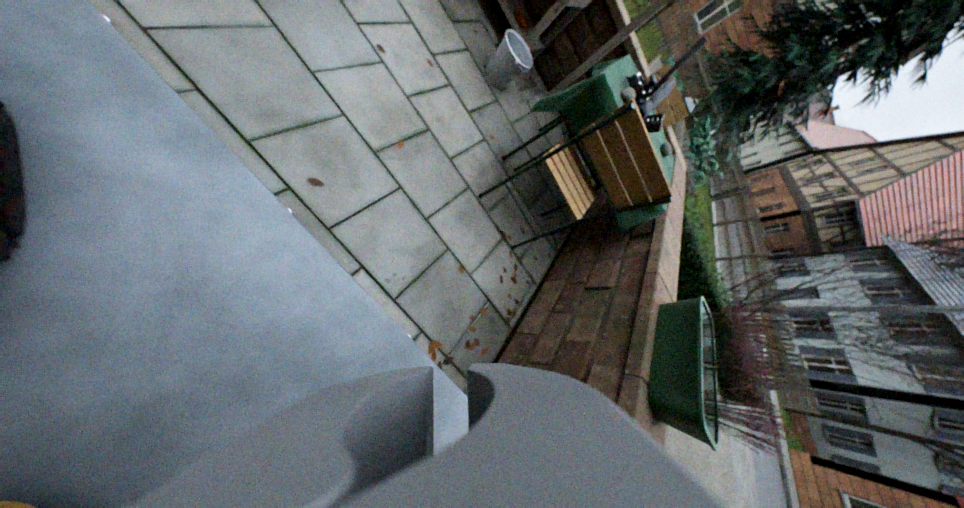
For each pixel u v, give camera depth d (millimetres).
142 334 121
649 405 779
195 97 774
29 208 109
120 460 111
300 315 161
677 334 873
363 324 184
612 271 1343
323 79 1036
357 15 1202
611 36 1899
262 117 875
